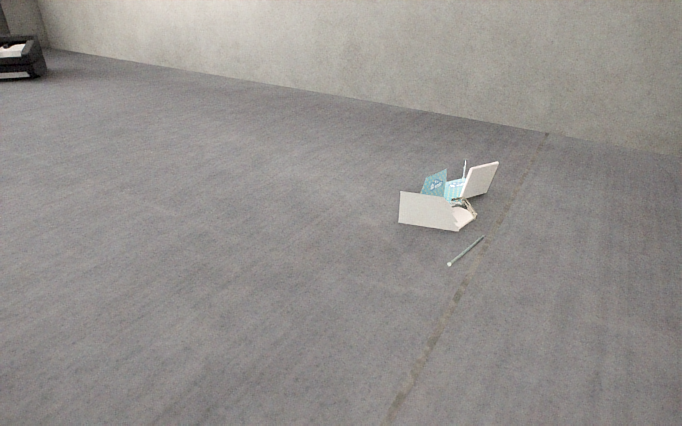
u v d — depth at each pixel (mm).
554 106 1222
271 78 1704
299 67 1614
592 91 1157
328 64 1545
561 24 1129
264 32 1628
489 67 1269
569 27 1122
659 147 1131
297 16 1526
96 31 2150
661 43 1037
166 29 1889
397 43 1382
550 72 1191
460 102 1358
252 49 1692
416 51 1361
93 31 2162
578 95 1179
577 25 1111
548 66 1187
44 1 2271
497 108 1307
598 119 1178
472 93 1327
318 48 1538
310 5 1482
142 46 2018
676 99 1069
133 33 2012
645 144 1145
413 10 1311
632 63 1085
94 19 2118
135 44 2038
